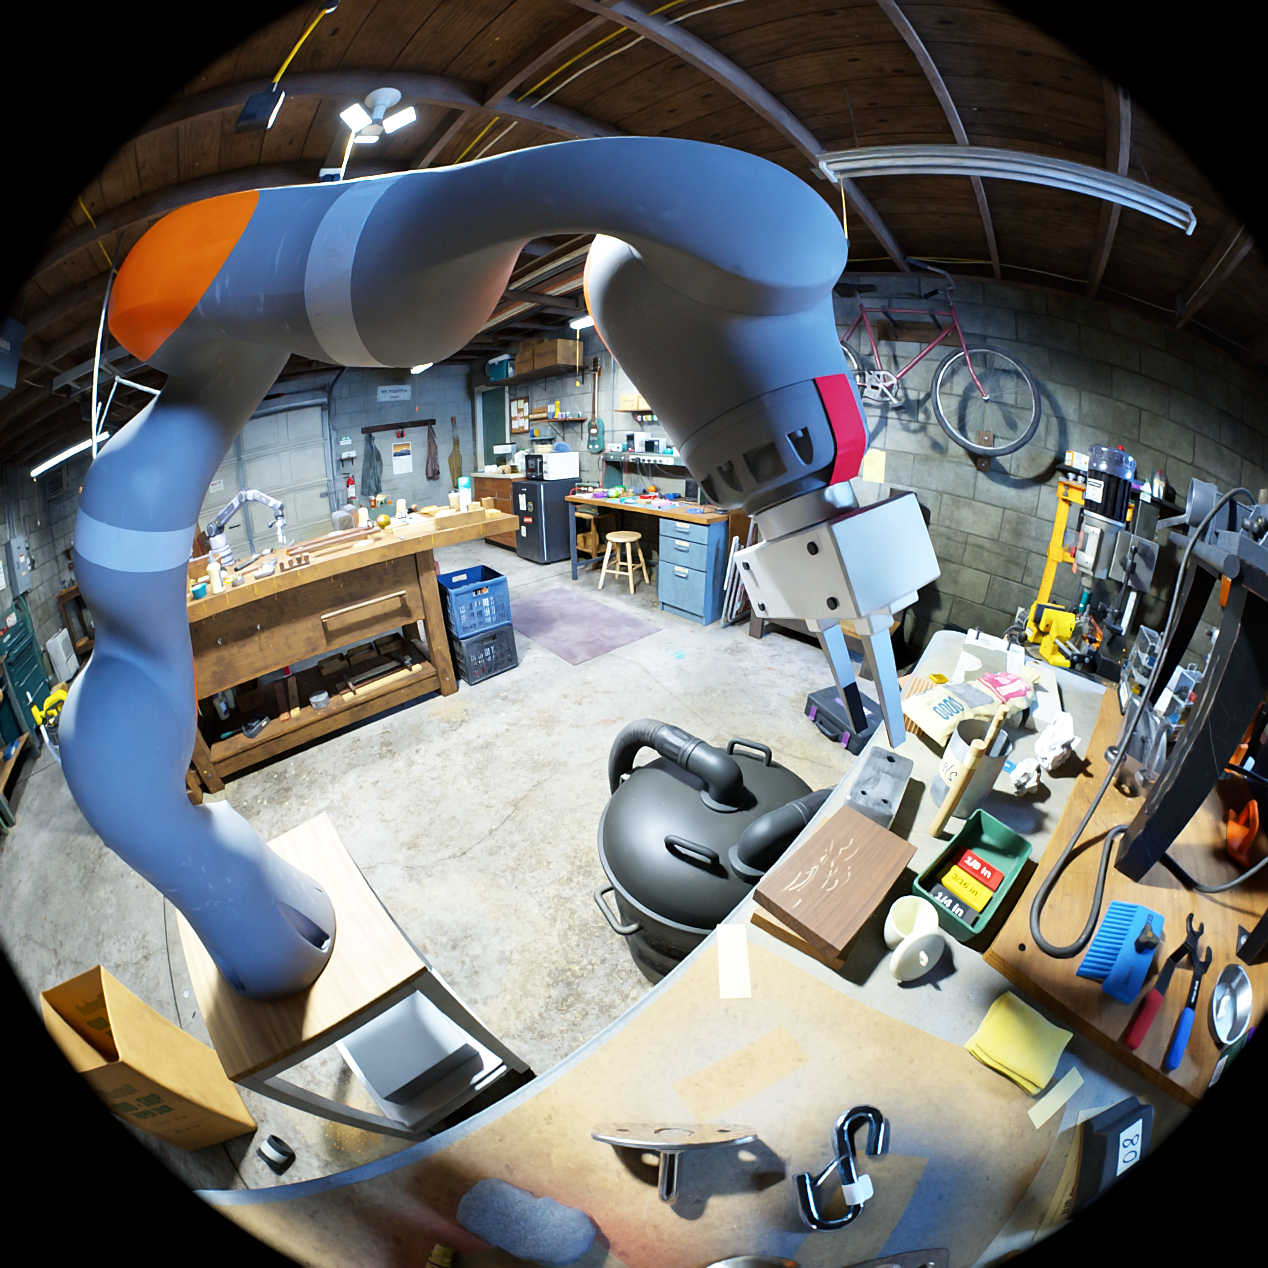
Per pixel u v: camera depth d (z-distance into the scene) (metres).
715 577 3.022
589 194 0.114
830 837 0.364
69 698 0.144
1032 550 1.929
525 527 4.367
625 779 1.029
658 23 0.327
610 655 2.709
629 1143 0.130
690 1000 0.261
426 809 1.517
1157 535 1.288
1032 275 1.348
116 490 0.142
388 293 0.149
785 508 0.204
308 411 4.047
